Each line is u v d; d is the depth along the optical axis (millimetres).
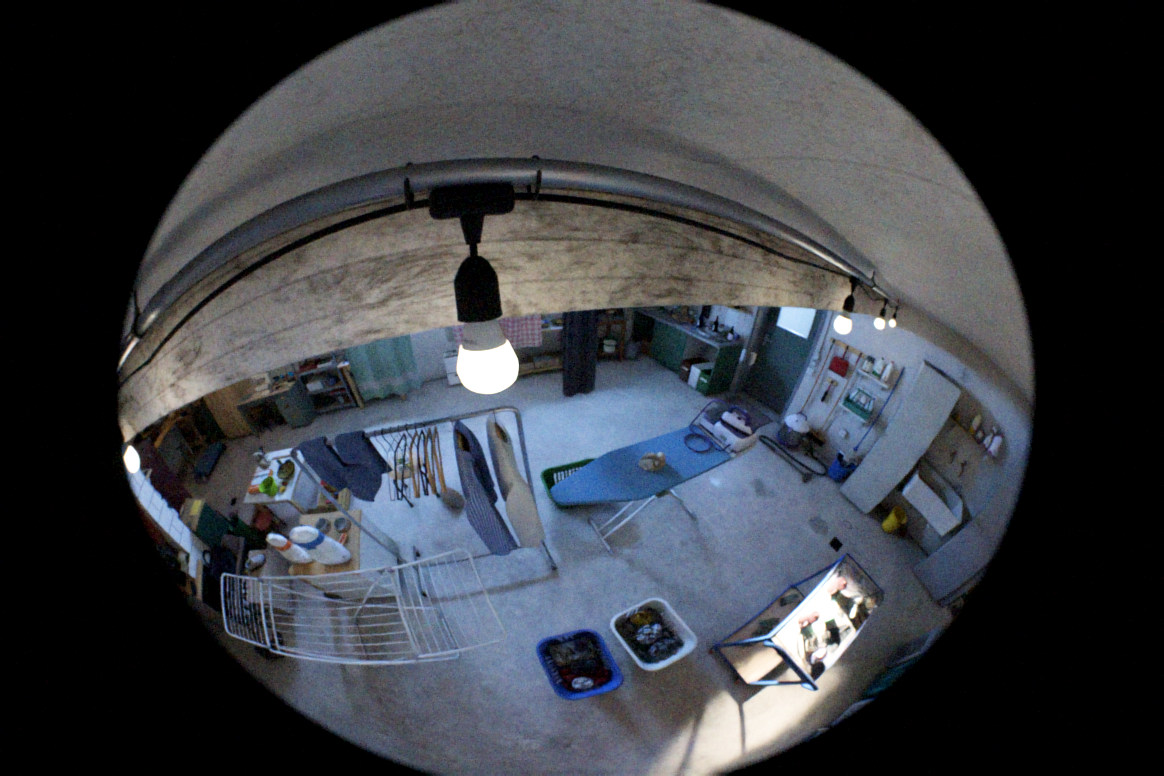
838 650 340
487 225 420
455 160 135
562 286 550
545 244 484
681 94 78
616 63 52
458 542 1852
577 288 565
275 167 58
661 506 2234
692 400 3760
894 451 1428
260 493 1298
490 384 252
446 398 3712
